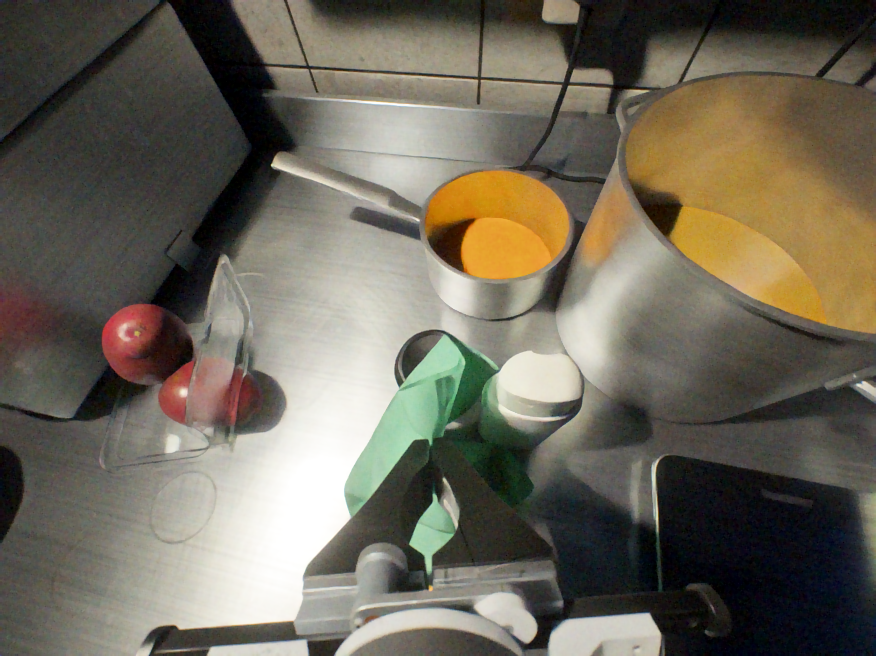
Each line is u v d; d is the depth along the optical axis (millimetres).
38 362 332
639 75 431
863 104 269
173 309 448
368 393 386
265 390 393
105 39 343
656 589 296
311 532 328
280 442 366
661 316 243
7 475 365
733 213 381
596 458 345
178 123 429
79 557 328
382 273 458
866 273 299
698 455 342
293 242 489
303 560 318
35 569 325
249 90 521
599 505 326
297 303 443
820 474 329
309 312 437
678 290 220
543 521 323
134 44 369
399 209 390
